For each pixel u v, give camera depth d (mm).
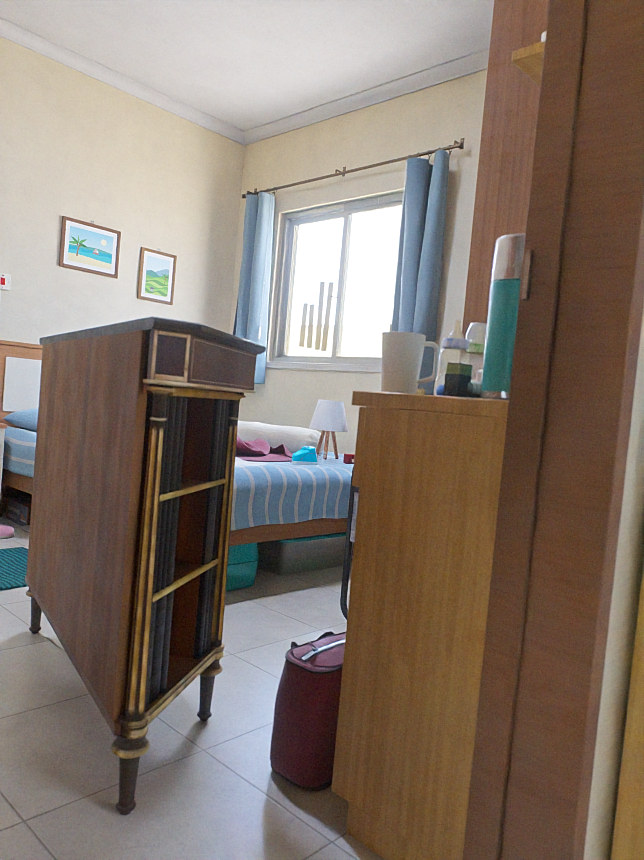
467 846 993
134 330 1233
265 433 3915
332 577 3073
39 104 3780
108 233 4145
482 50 3432
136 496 1213
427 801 1127
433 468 1138
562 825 895
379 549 1214
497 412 1058
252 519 2629
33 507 2014
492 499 1059
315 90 4047
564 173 908
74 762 1400
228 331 4912
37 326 3891
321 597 2742
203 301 4725
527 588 940
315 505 2897
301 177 4434
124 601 1217
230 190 4804
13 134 3694
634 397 913
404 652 1169
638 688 984
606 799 989
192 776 1387
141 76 4067
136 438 1203
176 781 1365
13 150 3702
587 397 889
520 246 1069
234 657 2035
